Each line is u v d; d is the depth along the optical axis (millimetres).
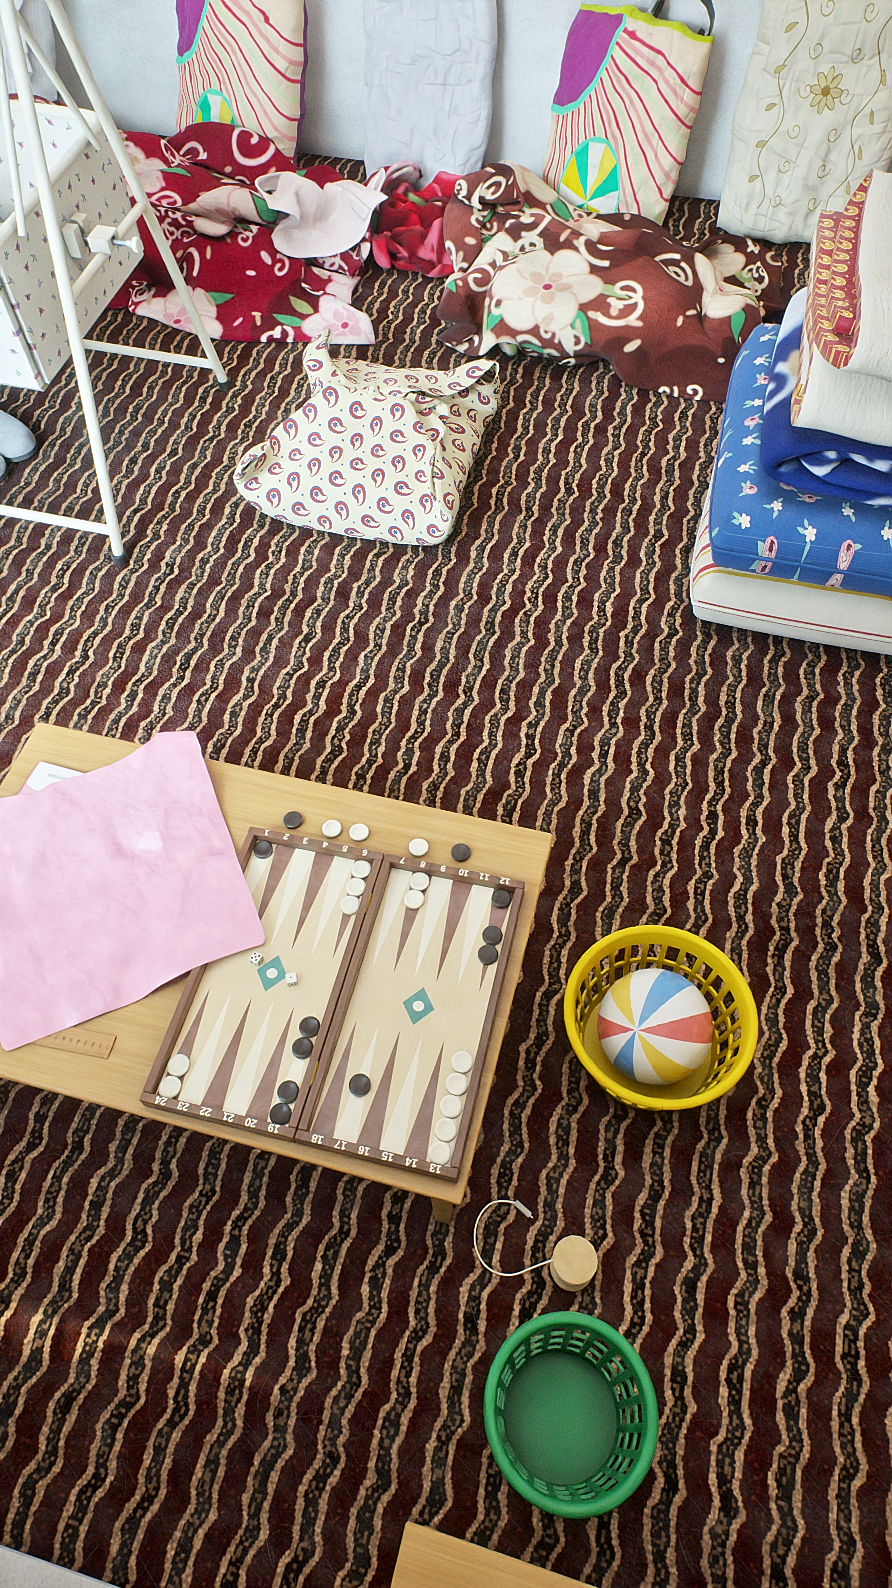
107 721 1986
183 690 2022
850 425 1645
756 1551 1277
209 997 1350
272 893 1429
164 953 1368
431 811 1503
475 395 2303
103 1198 1516
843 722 1935
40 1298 1449
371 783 1892
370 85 2785
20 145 2067
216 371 2462
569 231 2407
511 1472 1157
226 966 1373
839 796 1848
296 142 2874
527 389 2486
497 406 2349
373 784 1891
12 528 2278
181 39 2789
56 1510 1320
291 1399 1374
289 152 2875
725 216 2740
